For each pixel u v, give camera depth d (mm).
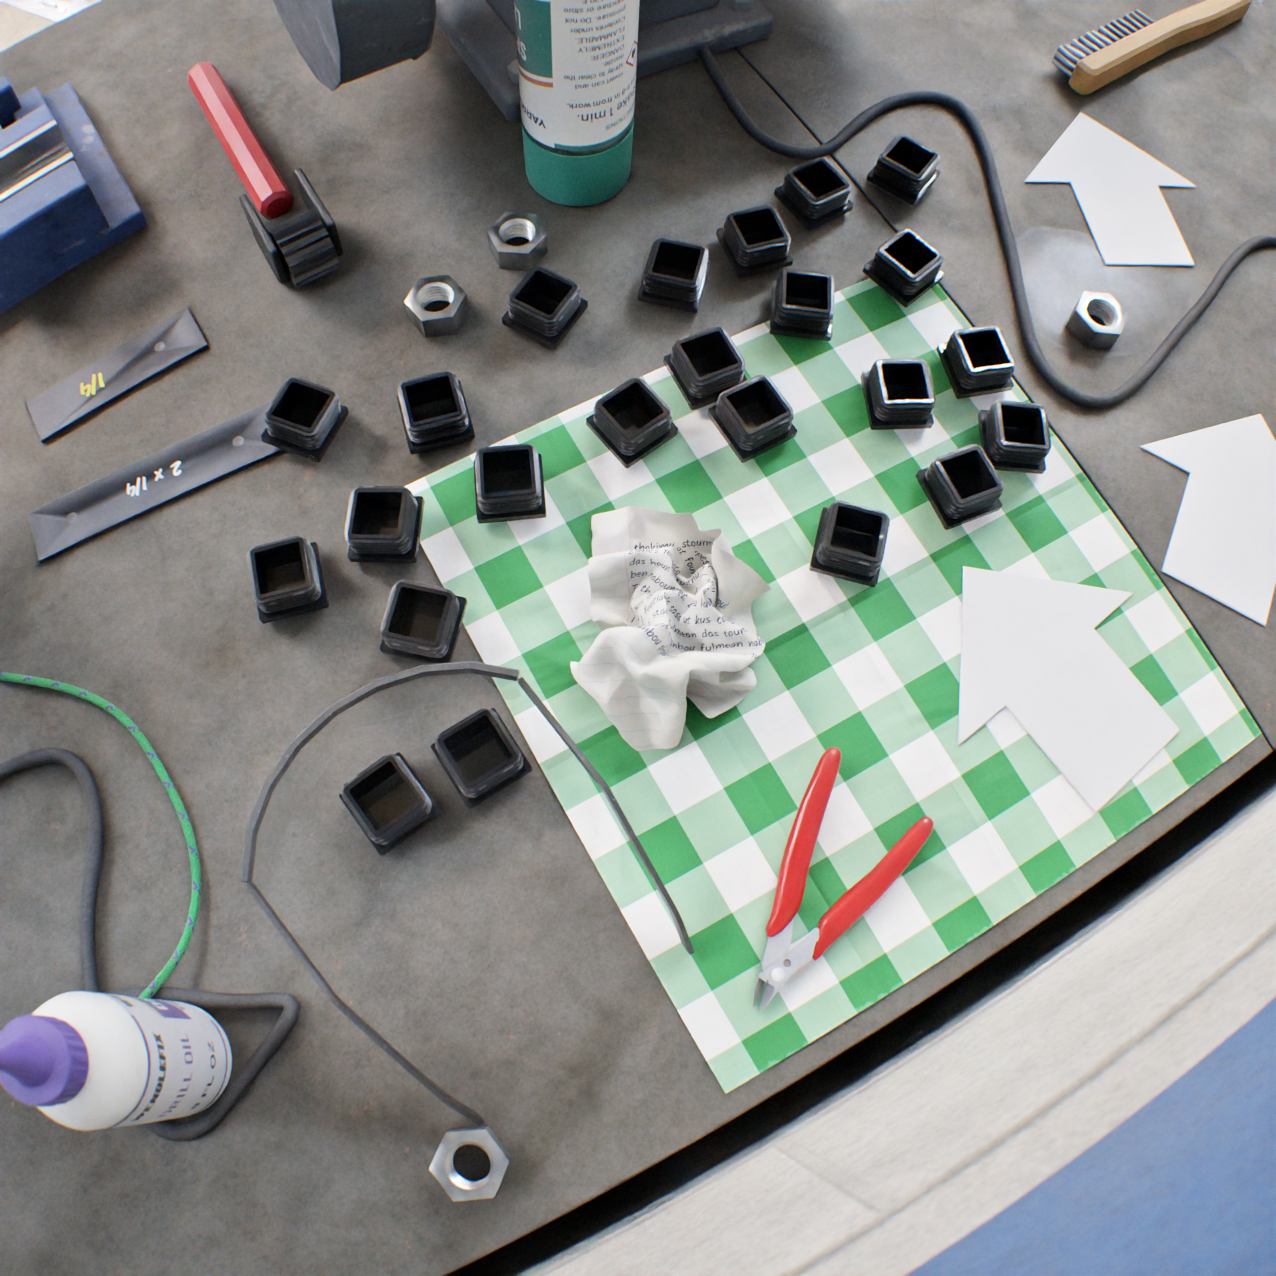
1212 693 542
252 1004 461
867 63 686
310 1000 471
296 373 580
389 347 588
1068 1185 218
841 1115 445
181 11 686
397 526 546
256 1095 455
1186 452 591
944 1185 272
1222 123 698
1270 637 557
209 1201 436
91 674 516
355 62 519
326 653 527
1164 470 588
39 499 547
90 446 559
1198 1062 240
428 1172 448
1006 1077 345
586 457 568
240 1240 431
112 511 543
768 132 658
